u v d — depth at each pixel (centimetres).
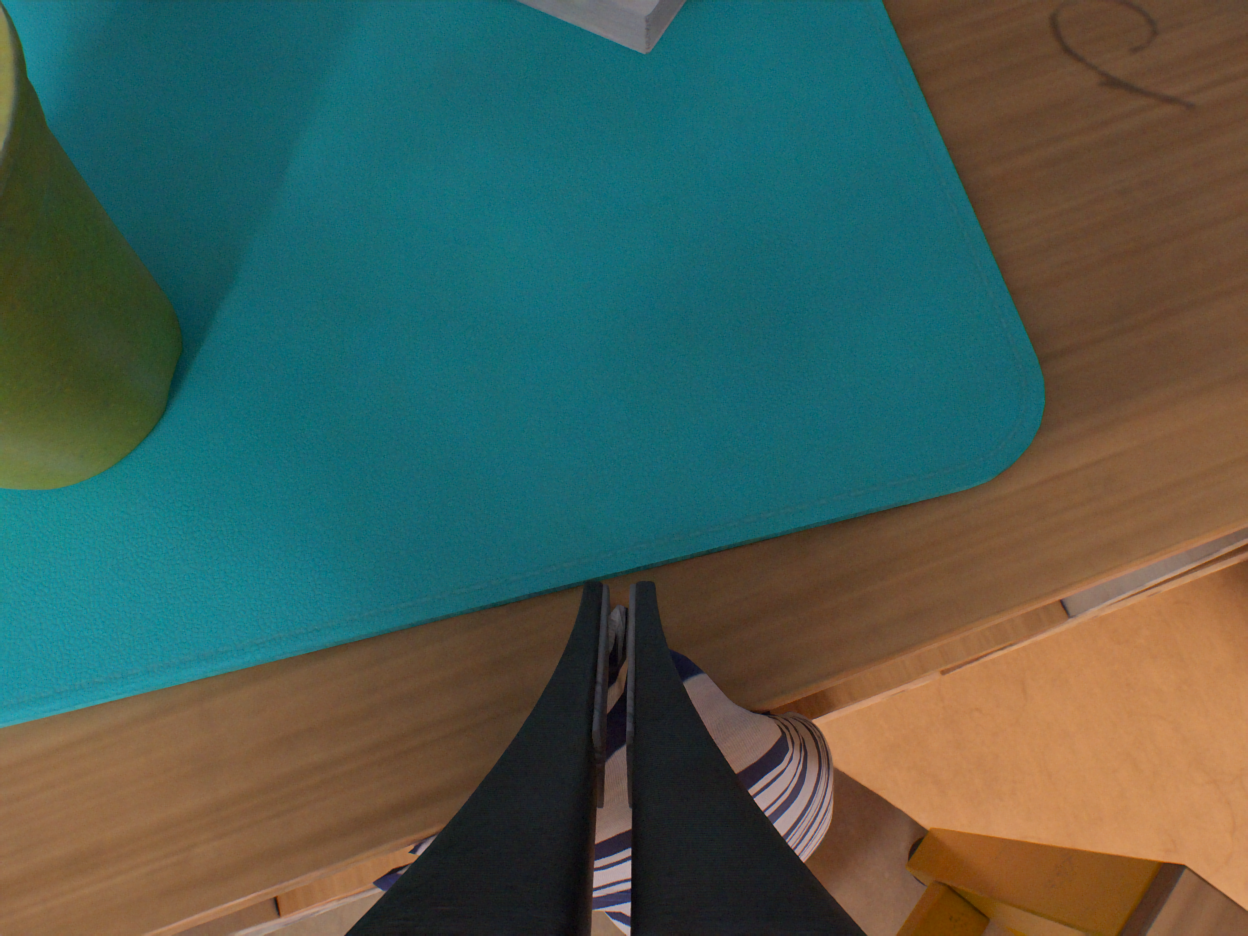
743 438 20.8
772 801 23.7
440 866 11.6
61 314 17.1
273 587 20.3
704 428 20.9
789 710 45.2
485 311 22.2
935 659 45.5
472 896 11.2
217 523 20.9
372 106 24.4
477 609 20.1
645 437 20.9
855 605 19.8
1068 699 75.8
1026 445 20.3
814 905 11.0
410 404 21.5
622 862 22.2
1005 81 24.0
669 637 19.9
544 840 11.9
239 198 23.7
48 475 20.2
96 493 21.3
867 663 19.5
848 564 20.1
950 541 20.2
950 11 24.8
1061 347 21.5
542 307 22.2
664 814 12.3
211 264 23.1
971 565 20.0
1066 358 21.4
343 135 24.2
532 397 21.4
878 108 23.4
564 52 24.6
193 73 25.2
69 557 20.8
